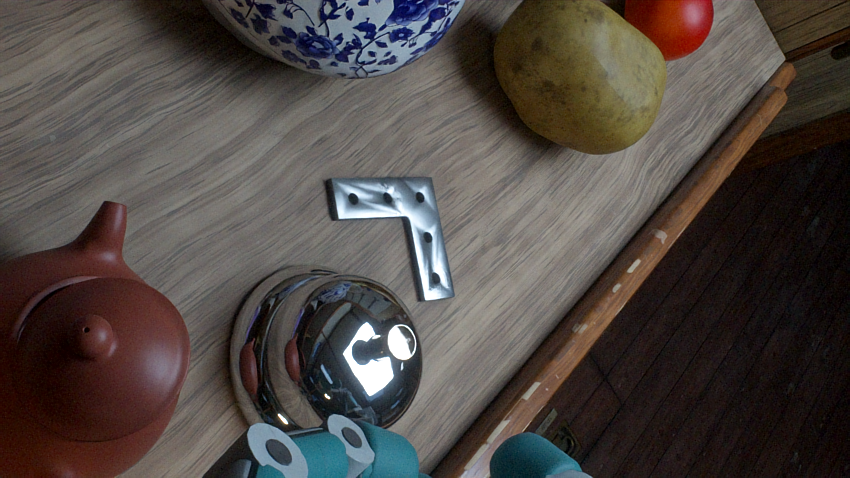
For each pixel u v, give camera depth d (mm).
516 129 530
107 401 277
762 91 702
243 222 407
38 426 289
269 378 379
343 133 453
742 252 2255
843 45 788
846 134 1963
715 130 657
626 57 494
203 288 388
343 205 437
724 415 2057
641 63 499
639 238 565
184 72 407
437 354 456
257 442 214
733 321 2163
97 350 269
